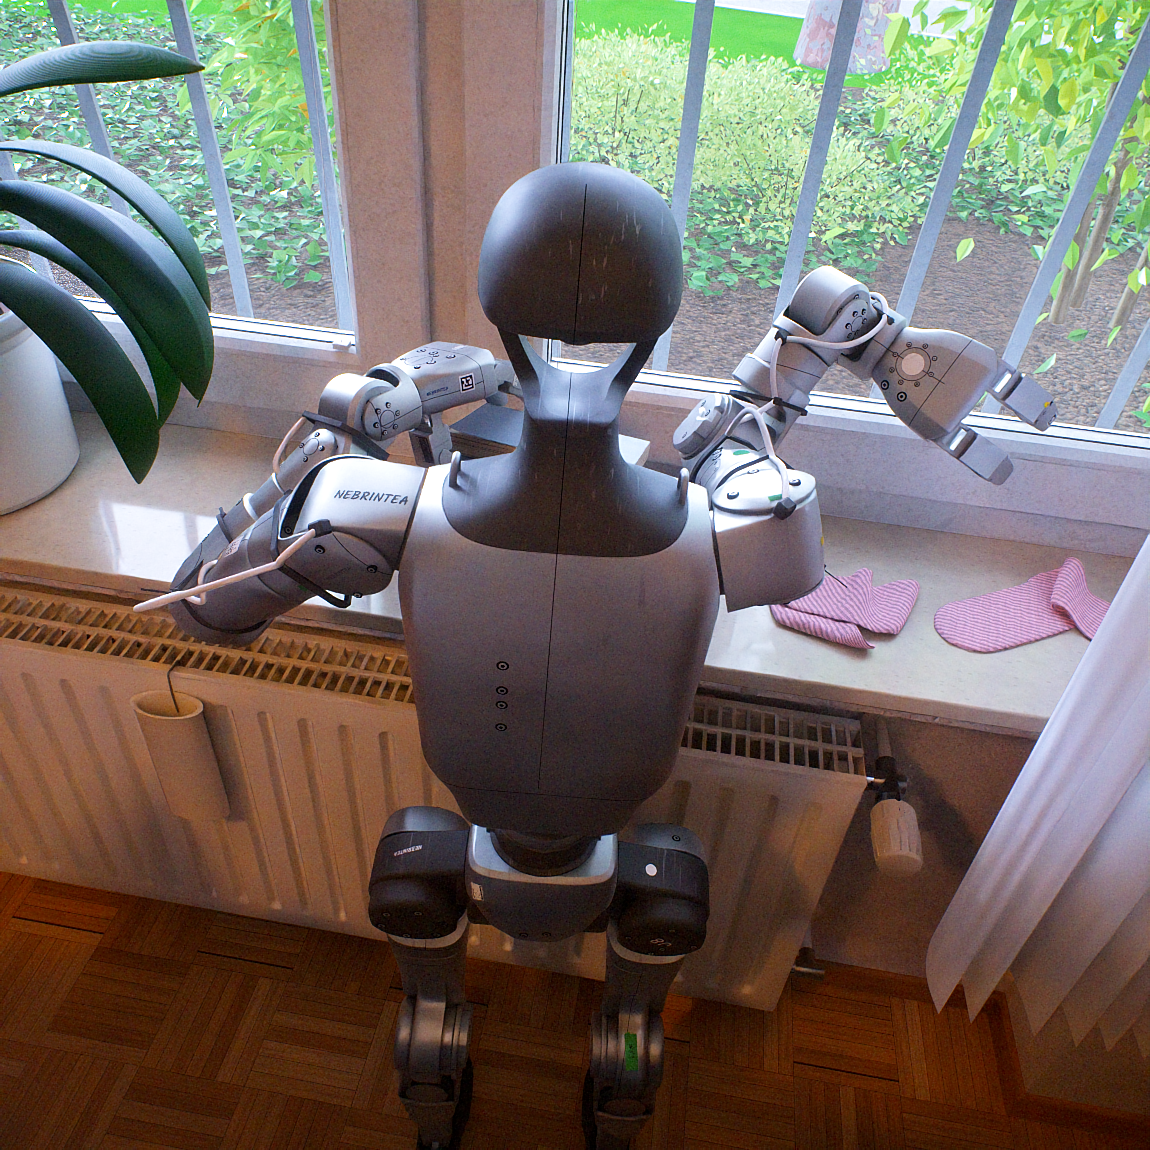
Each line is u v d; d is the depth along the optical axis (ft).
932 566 3.408
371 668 3.784
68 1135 4.241
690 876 2.850
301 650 3.711
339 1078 4.504
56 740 3.991
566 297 1.483
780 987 4.303
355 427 2.350
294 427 2.388
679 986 4.423
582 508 1.811
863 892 4.577
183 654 3.653
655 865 2.823
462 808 2.366
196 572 2.326
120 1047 4.550
